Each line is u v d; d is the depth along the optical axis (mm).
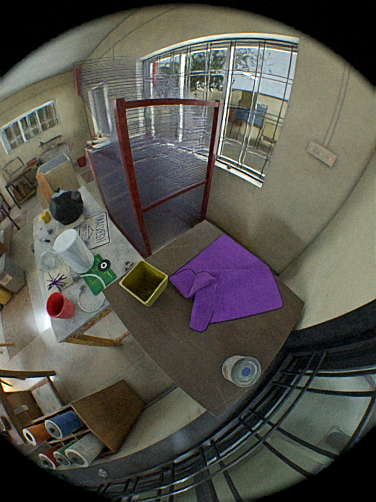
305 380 851
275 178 906
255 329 370
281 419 168
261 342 348
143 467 149
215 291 429
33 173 2415
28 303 1181
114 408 517
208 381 295
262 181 1087
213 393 275
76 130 2538
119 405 578
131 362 1033
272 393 344
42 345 961
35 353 887
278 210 1050
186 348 345
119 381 859
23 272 1358
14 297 1178
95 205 894
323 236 718
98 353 1040
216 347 346
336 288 301
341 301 242
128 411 581
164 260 487
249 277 453
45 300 525
